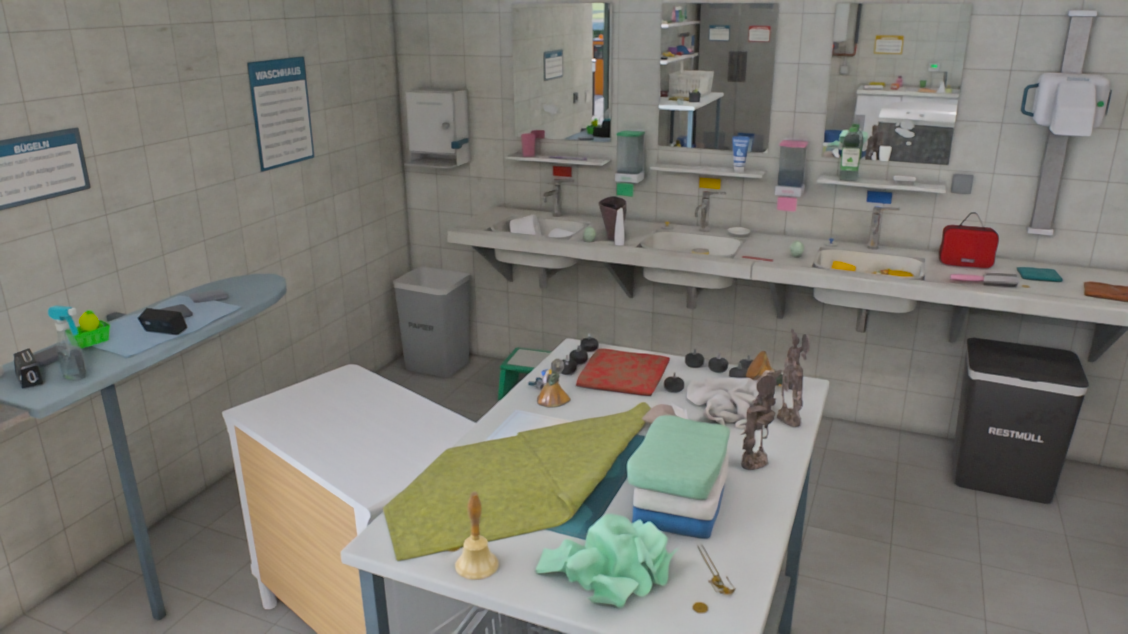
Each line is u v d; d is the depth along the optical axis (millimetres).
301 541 2304
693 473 1584
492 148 4101
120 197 2786
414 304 4194
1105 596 2679
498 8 3846
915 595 2700
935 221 3379
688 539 1619
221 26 3089
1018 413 3085
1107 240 3146
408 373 4347
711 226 3777
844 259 3437
